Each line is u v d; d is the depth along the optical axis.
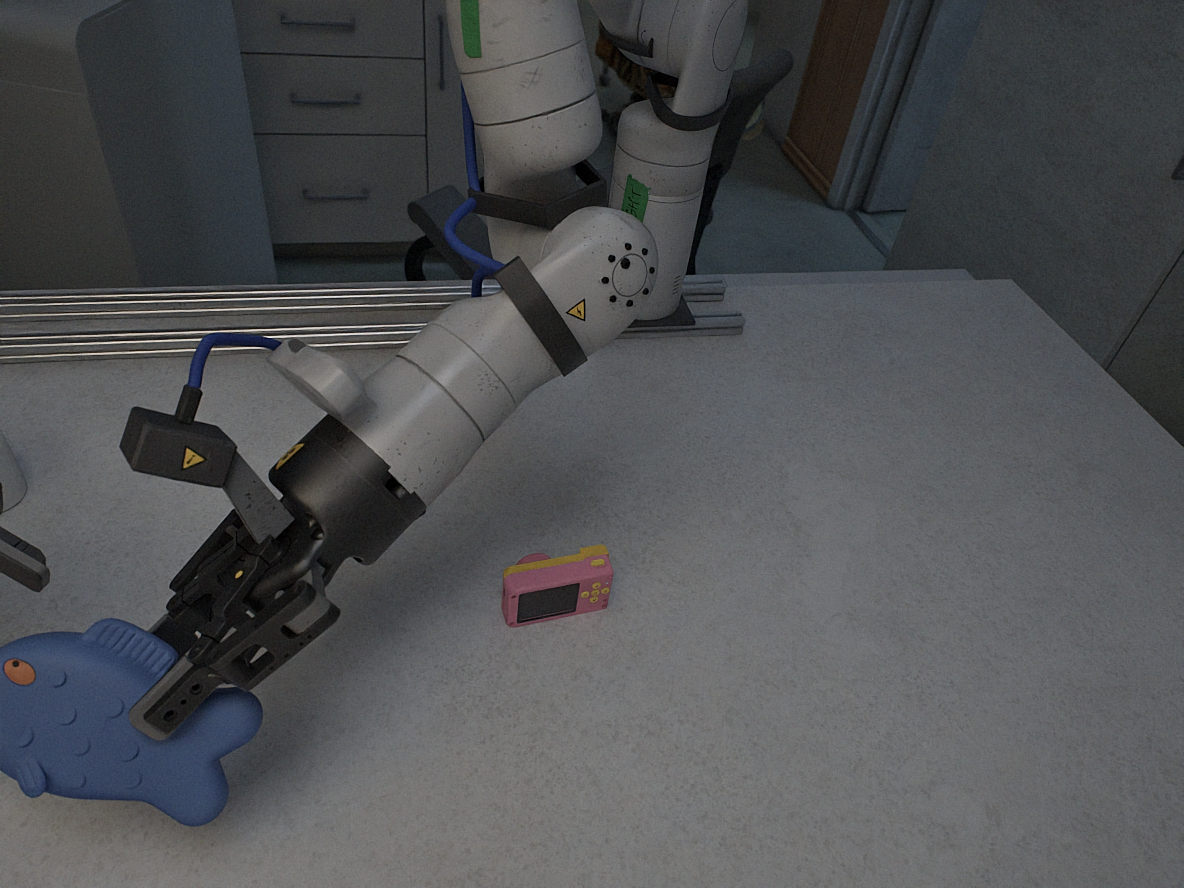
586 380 0.862
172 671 0.411
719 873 0.522
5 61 1.399
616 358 0.895
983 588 0.716
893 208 3.169
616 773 0.562
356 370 0.835
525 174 0.466
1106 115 1.336
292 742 0.553
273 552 0.434
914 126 2.946
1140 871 0.552
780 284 1.047
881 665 0.647
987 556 0.743
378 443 0.440
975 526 0.769
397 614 0.634
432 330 0.471
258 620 0.400
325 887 0.492
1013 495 0.805
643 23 0.721
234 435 0.751
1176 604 0.726
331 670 0.594
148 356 0.812
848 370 0.925
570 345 0.480
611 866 0.518
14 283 1.710
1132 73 1.286
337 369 0.406
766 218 3.037
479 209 0.493
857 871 0.532
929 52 2.765
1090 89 1.361
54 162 1.507
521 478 0.751
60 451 0.715
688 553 0.708
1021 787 0.586
